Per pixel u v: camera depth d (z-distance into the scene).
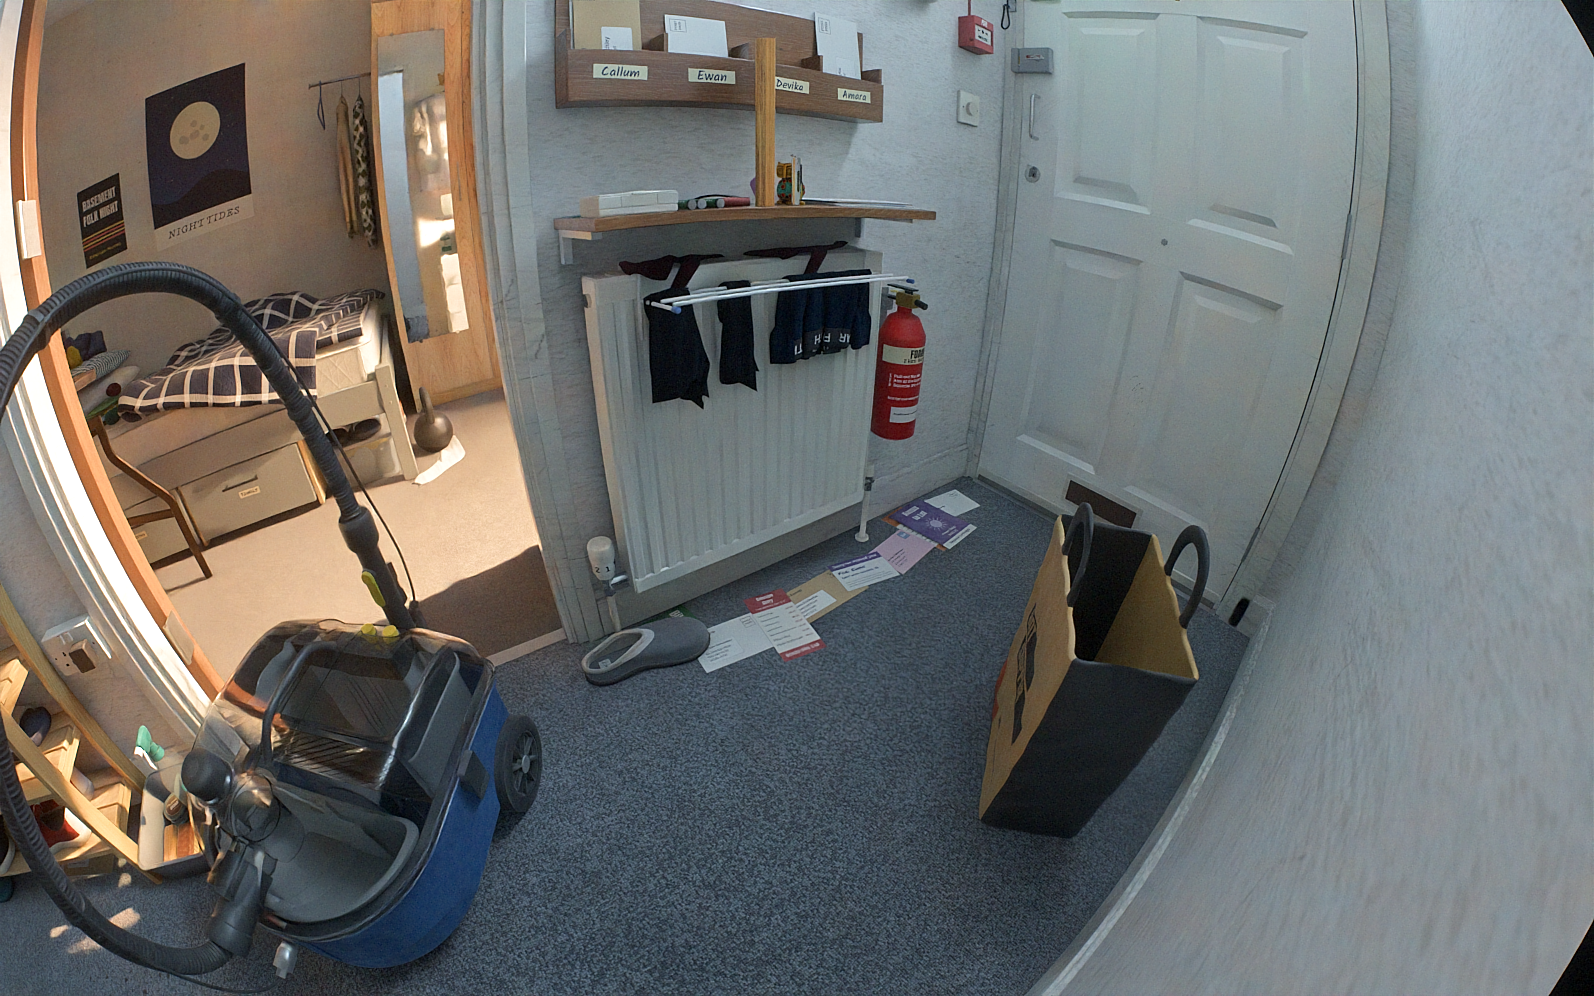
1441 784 0.096
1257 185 0.779
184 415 1.157
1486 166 0.138
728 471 1.072
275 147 1.677
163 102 1.127
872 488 1.515
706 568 1.263
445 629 1.152
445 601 1.235
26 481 0.319
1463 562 0.162
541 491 0.946
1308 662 0.465
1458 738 0.100
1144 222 1.044
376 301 2.261
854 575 1.350
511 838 0.741
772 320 0.980
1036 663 0.733
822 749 0.929
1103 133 1.033
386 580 0.729
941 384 1.526
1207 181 0.878
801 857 0.747
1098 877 0.653
